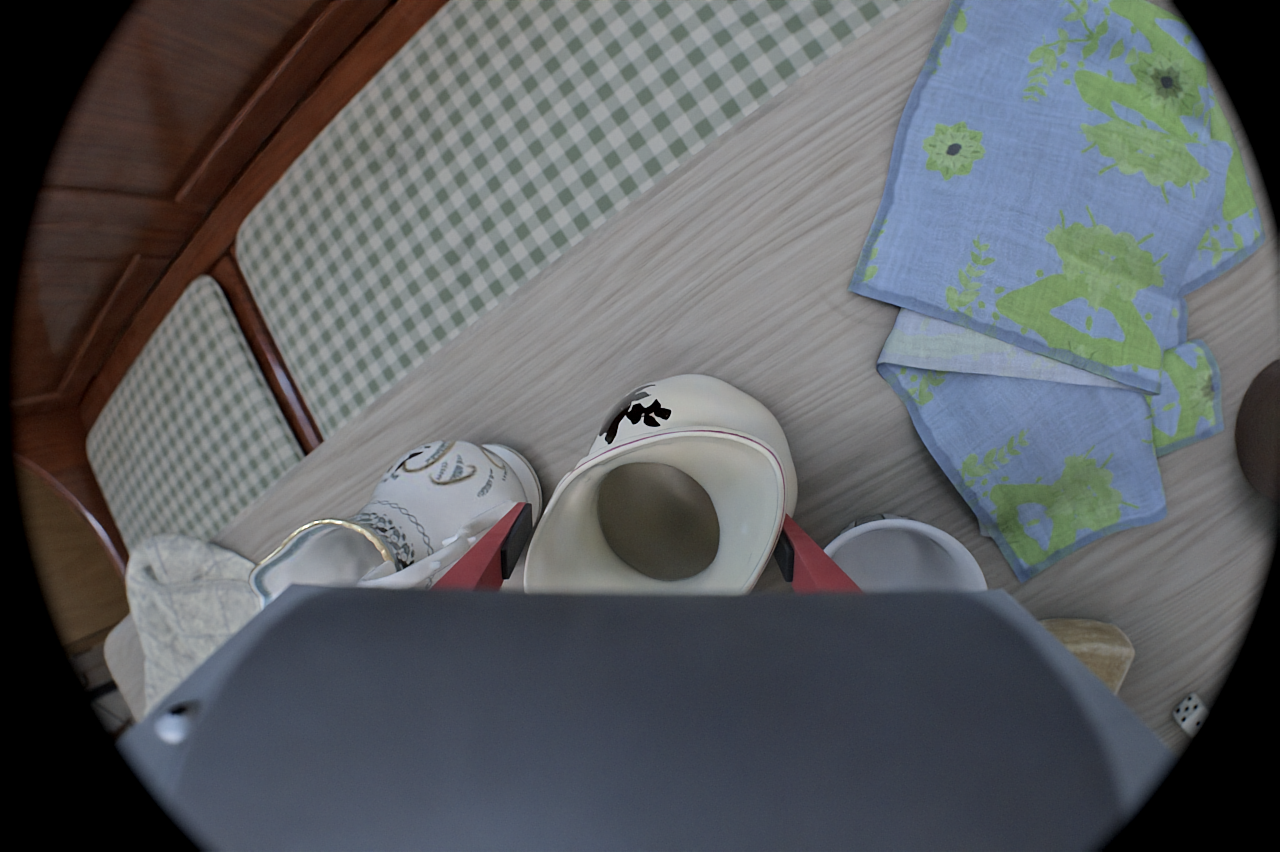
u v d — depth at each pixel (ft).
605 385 0.951
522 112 1.856
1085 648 0.704
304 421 2.479
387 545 0.660
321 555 0.706
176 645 1.275
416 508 0.739
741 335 0.877
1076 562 0.774
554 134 1.832
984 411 0.712
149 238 2.378
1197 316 0.689
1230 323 0.675
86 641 2.869
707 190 0.865
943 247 0.735
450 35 1.915
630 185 1.792
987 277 0.702
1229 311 0.673
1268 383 0.625
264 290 2.308
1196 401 0.680
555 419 0.985
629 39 1.726
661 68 1.710
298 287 2.240
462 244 1.998
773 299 0.857
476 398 1.026
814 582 0.431
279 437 2.403
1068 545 0.771
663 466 0.923
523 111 1.855
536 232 1.896
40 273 2.028
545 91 1.824
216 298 2.446
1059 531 0.771
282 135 2.324
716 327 0.886
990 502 0.745
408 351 2.104
